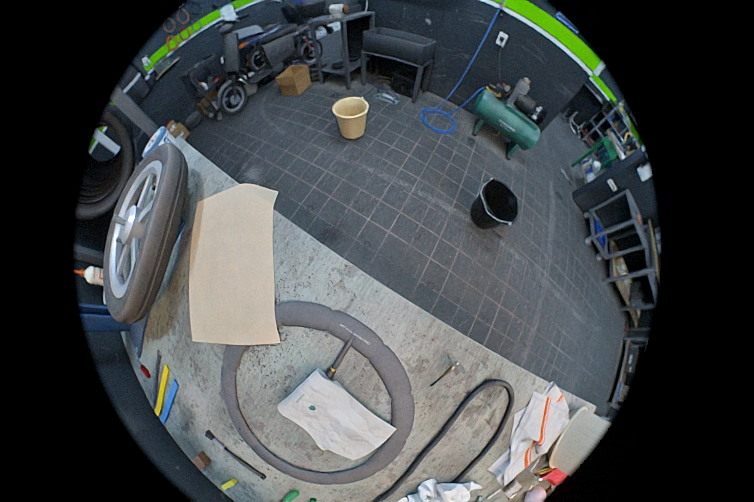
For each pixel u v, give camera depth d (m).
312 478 0.145
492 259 1.107
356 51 1.488
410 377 0.203
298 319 0.215
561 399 0.156
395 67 1.504
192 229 0.259
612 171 0.634
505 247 1.129
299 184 1.256
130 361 0.166
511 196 0.969
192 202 0.275
